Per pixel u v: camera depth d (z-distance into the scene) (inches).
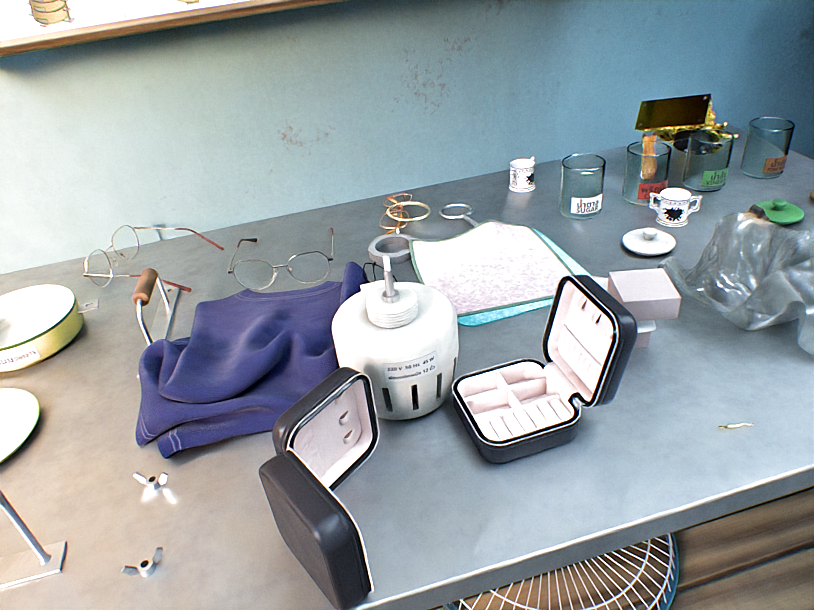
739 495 19.65
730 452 20.79
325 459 21.30
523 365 24.15
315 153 39.23
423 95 38.99
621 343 19.83
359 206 39.87
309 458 20.44
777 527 32.75
